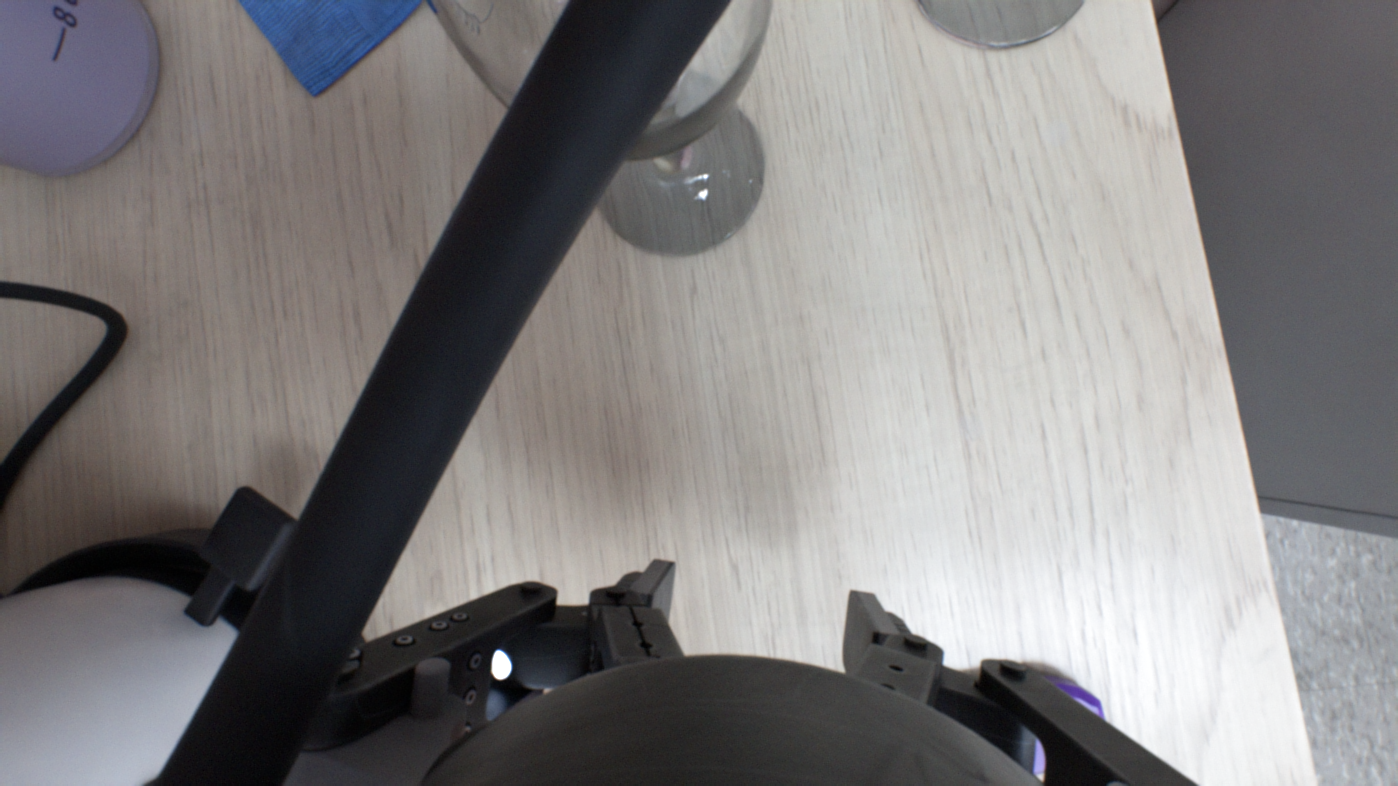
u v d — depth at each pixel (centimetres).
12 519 25.3
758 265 22.8
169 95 25.8
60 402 24.8
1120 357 21.3
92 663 16.9
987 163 22.1
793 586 21.9
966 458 21.6
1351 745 97.2
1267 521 100.4
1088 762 8.8
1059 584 21.0
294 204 24.9
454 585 23.2
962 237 22.1
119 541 22.3
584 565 22.7
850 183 22.6
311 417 24.2
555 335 23.4
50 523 25.1
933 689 10.1
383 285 24.2
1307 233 48.8
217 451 24.6
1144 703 20.5
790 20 23.2
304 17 25.1
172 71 25.8
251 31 25.5
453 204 24.1
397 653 9.1
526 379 23.4
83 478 25.1
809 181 22.7
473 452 23.5
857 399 22.1
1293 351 51.7
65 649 16.9
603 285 23.3
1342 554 99.0
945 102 22.4
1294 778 19.9
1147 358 21.2
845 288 22.4
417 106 24.6
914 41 22.7
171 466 24.7
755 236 22.8
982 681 11.7
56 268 25.8
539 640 12.2
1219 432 20.8
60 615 18.0
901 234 22.3
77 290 25.6
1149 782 8.2
